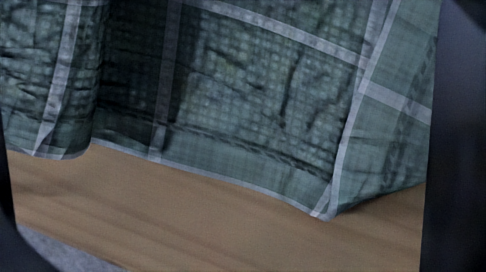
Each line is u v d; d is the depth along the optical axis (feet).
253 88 0.894
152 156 0.954
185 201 0.981
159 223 1.003
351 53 0.854
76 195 1.013
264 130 0.911
